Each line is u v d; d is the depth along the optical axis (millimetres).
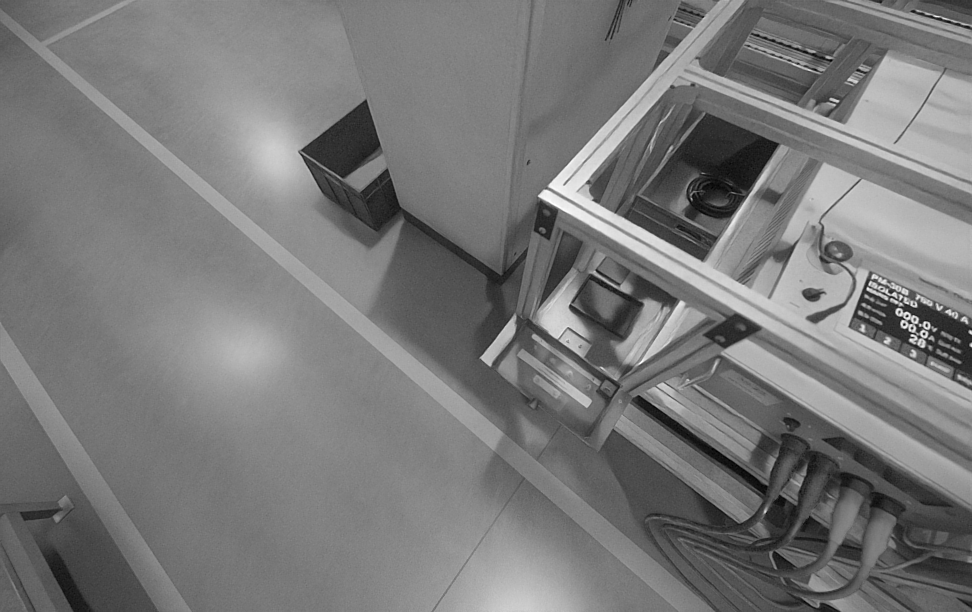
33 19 2725
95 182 1989
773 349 470
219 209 1870
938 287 626
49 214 1906
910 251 711
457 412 1395
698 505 1233
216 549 1240
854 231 735
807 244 672
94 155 2079
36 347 1587
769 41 1788
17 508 1172
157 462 1366
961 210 542
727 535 1139
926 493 570
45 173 2035
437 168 1237
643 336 1202
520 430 1358
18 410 1473
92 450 1394
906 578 658
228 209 1867
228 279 1691
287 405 1435
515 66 749
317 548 1228
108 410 1457
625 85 1349
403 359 1492
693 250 1104
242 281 1683
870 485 637
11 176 2037
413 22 842
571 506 1247
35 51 2545
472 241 1467
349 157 1875
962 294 619
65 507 1309
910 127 845
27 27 2682
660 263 497
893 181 569
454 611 1142
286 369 1497
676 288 506
